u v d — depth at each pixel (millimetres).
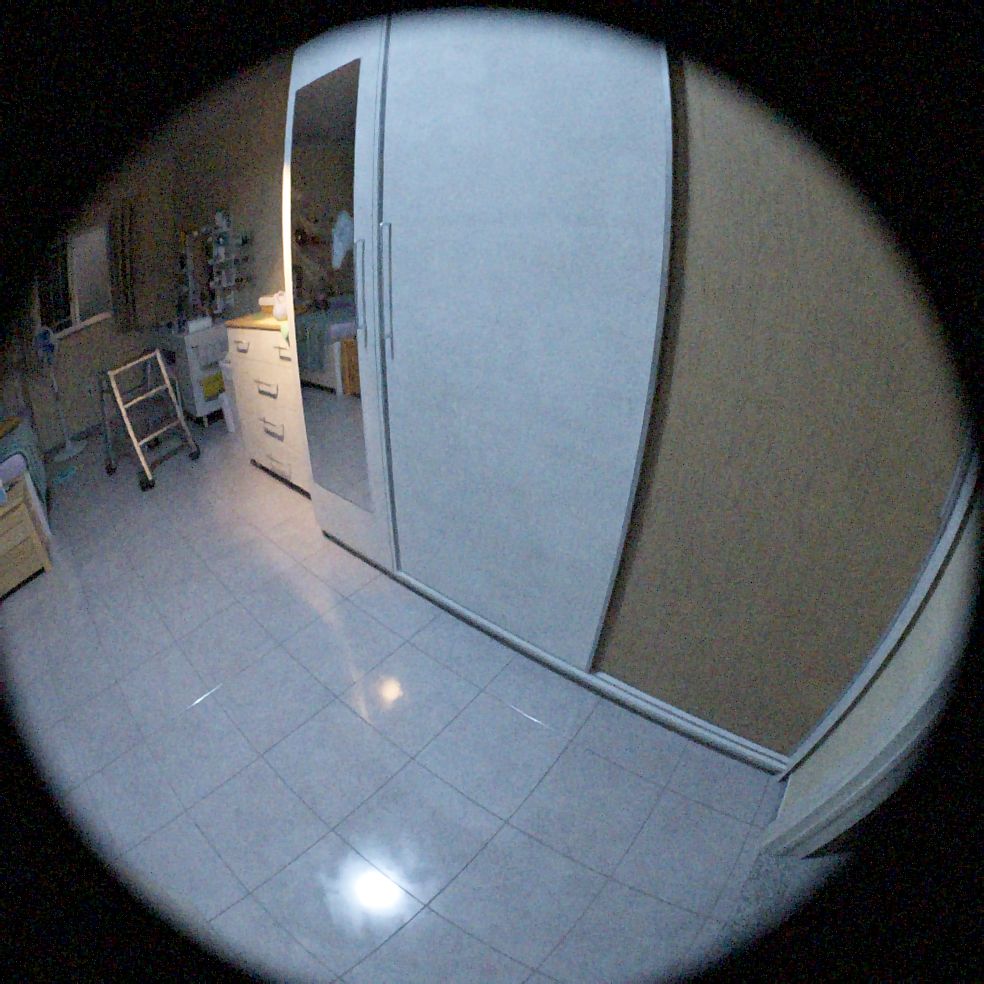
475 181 832
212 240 2589
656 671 1170
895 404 533
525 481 1144
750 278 632
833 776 663
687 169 590
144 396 2236
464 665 1437
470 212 882
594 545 1094
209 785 979
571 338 897
